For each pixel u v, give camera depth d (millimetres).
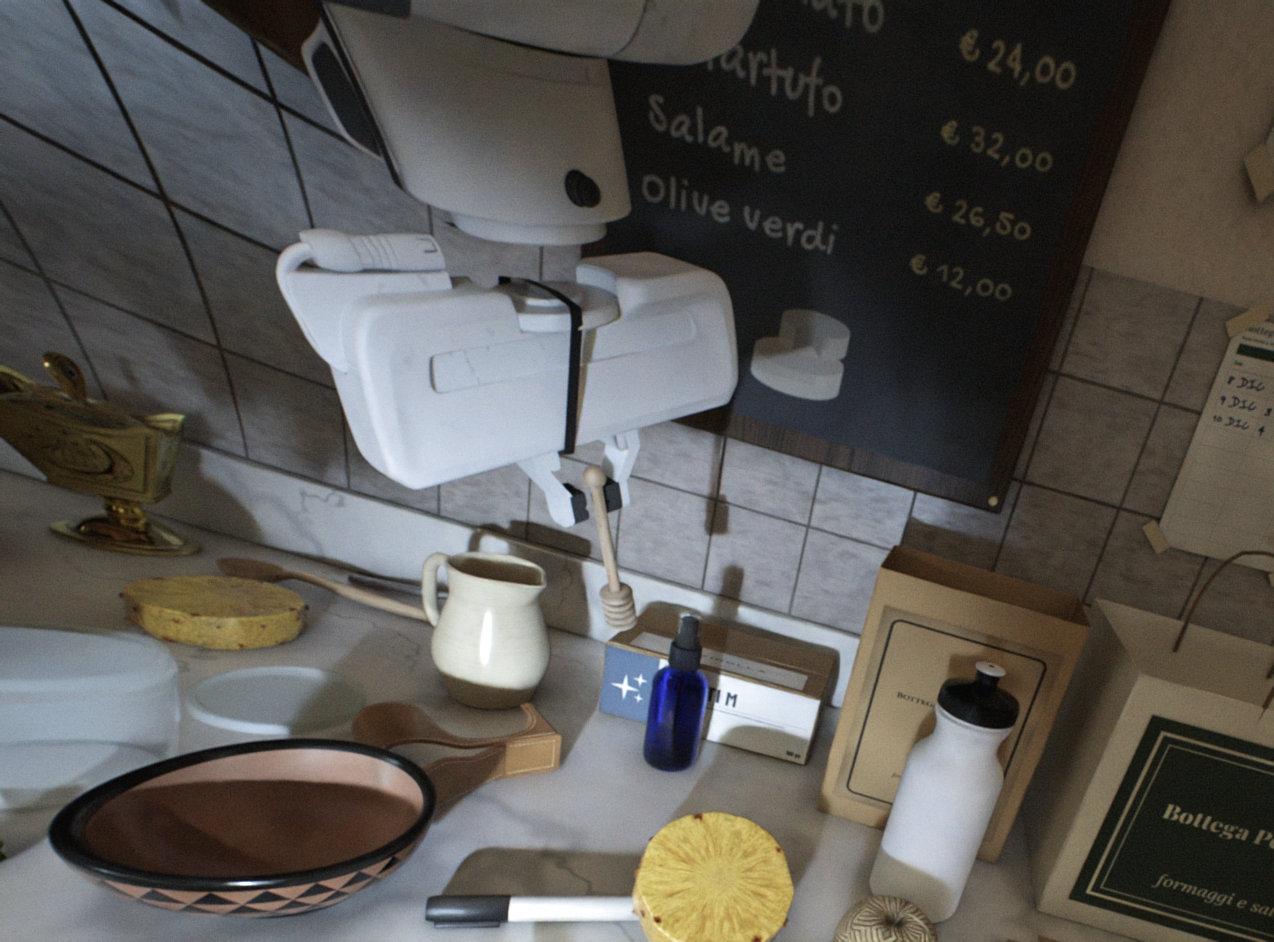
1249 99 669
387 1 223
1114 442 772
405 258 327
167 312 835
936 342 741
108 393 876
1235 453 761
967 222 699
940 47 657
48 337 862
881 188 696
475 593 658
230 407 864
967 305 726
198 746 573
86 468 784
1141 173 690
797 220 714
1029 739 638
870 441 784
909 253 714
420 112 305
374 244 321
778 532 847
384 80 305
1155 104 673
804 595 873
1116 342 737
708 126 694
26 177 811
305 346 827
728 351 441
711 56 284
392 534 885
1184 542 801
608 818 614
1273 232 698
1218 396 743
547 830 582
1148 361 740
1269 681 765
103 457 781
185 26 747
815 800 715
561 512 432
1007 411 759
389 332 324
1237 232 700
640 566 881
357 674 712
